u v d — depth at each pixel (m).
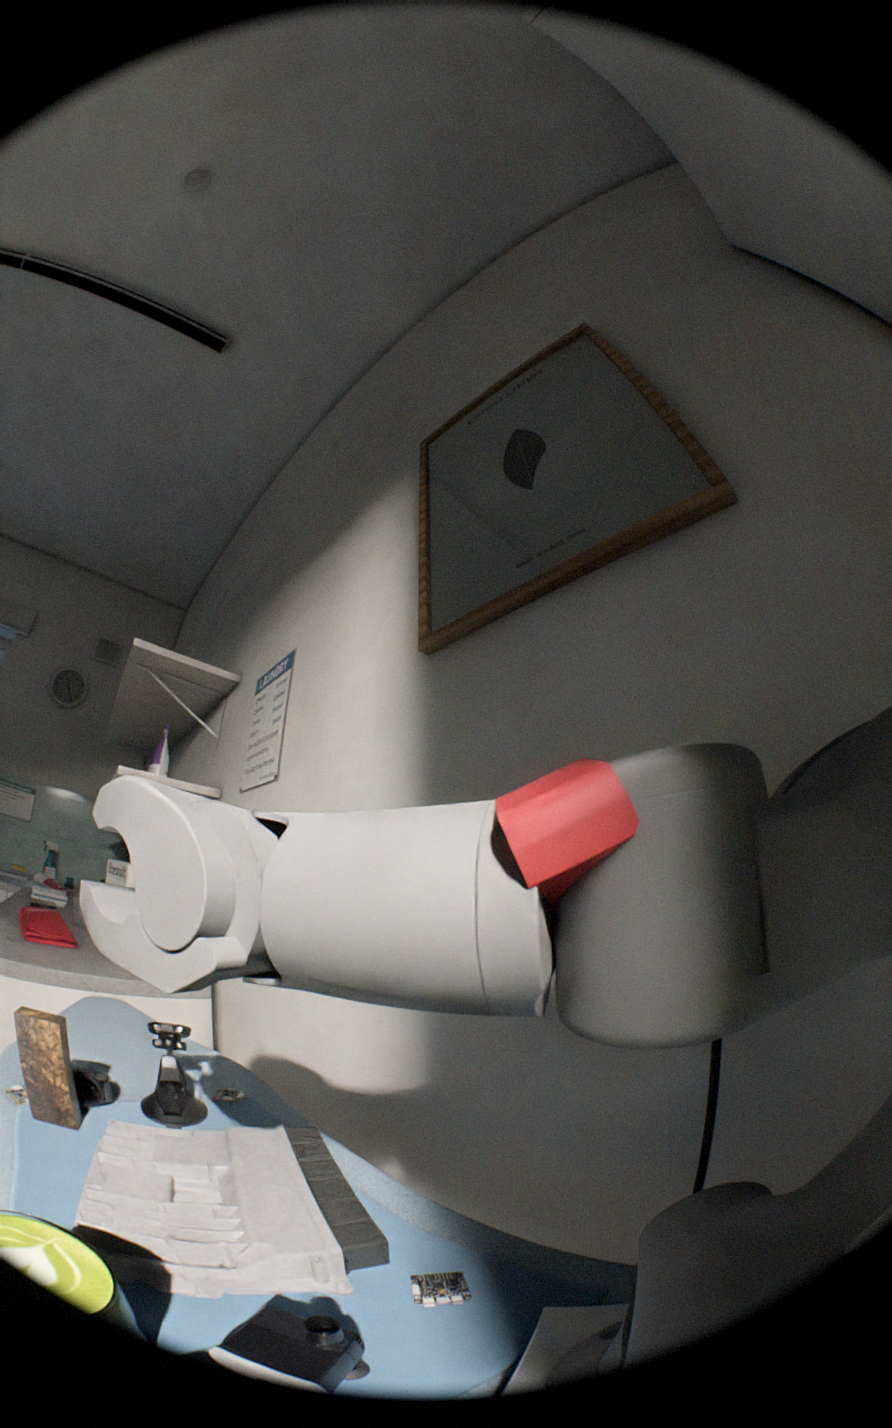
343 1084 0.400
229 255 0.890
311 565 0.995
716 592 0.290
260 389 1.504
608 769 0.088
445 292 1.147
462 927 0.085
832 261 0.126
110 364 1.184
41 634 2.087
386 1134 0.325
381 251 0.975
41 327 0.846
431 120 0.439
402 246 0.959
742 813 0.074
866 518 0.192
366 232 0.895
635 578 0.353
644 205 0.483
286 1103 0.341
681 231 0.382
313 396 1.574
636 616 0.343
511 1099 0.262
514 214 0.812
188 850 0.114
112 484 1.829
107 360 1.159
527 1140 0.230
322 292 1.120
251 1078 0.389
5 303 0.616
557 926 0.096
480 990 0.082
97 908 0.125
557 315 0.584
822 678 0.212
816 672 0.216
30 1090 0.144
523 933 0.080
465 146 0.548
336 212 0.801
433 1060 0.333
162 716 1.377
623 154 0.462
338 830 0.118
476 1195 0.221
